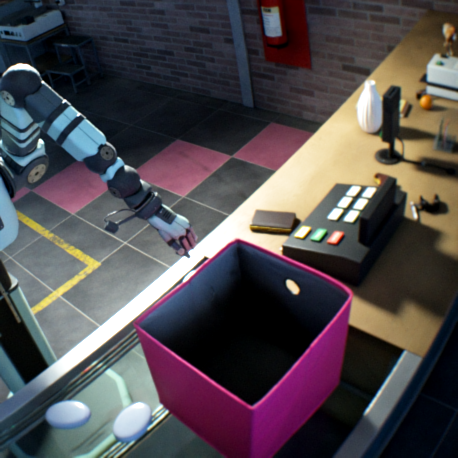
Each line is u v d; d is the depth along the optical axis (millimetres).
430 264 1025
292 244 1189
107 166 1047
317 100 3316
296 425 804
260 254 909
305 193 1404
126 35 4627
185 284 888
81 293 2645
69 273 2807
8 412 1038
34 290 2757
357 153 1484
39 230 3225
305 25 3068
